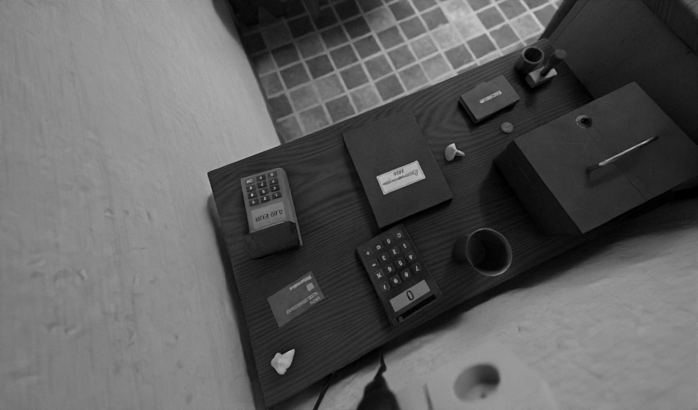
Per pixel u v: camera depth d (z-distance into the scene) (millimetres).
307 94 1421
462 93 513
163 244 355
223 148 646
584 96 511
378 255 409
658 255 344
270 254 395
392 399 179
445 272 415
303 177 461
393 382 325
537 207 413
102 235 289
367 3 1609
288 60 1484
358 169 445
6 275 211
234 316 428
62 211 264
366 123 494
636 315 251
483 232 364
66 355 225
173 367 304
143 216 344
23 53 296
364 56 1497
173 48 634
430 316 397
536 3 1607
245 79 1154
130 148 374
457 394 192
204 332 362
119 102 394
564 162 380
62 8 378
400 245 411
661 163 380
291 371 376
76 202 279
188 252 391
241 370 398
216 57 909
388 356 407
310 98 1414
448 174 464
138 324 286
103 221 296
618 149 386
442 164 469
